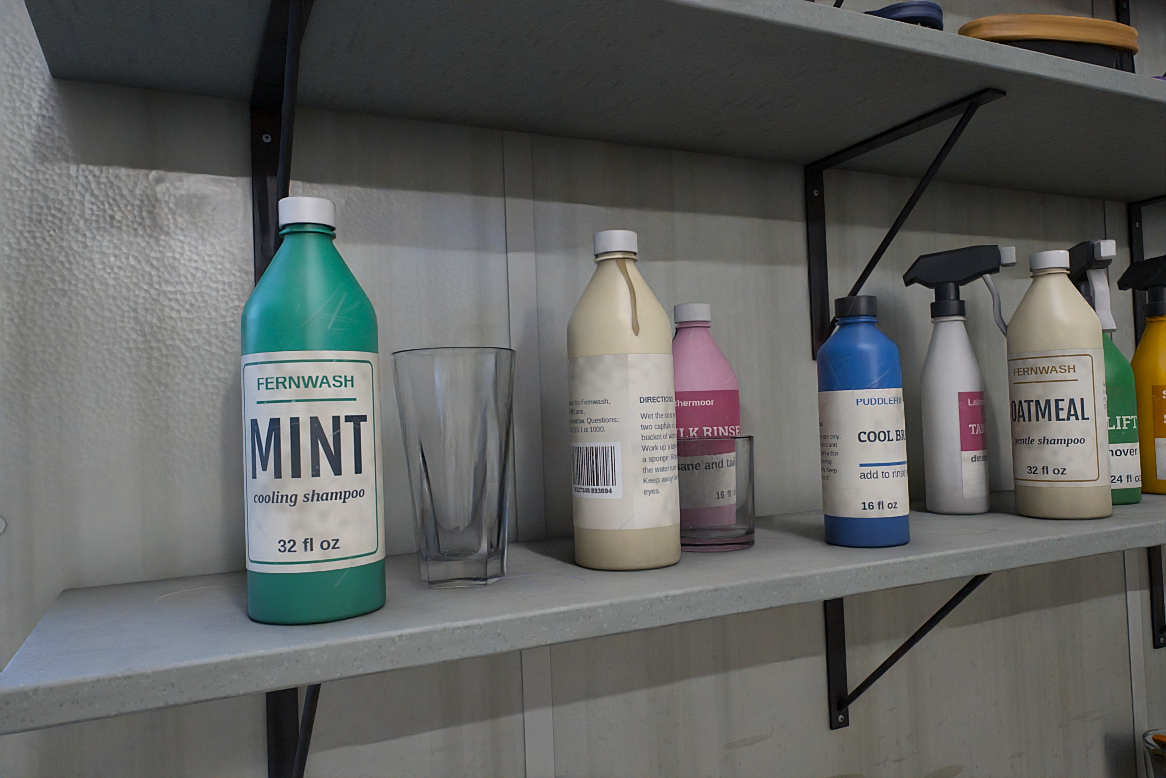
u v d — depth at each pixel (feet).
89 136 2.107
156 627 1.600
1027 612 3.481
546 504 2.589
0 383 2.006
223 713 2.180
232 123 2.251
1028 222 3.588
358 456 1.631
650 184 2.798
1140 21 3.987
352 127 2.387
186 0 1.723
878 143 2.802
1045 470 2.560
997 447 3.448
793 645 2.965
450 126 2.511
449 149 2.506
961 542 2.209
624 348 1.996
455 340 2.488
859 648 3.092
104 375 2.099
